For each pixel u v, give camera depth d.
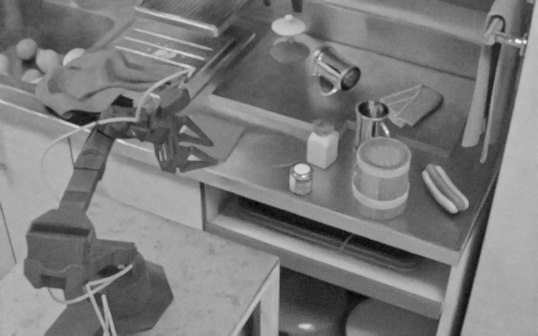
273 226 1.944
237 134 1.885
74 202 1.380
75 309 1.613
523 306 1.741
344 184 1.781
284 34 2.082
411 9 2.059
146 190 1.962
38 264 1.310
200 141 1.663
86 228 1.335
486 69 1.545
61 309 1.682
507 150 1.537
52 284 1.330
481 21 1.994
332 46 2.048
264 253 1.806
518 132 1.505
